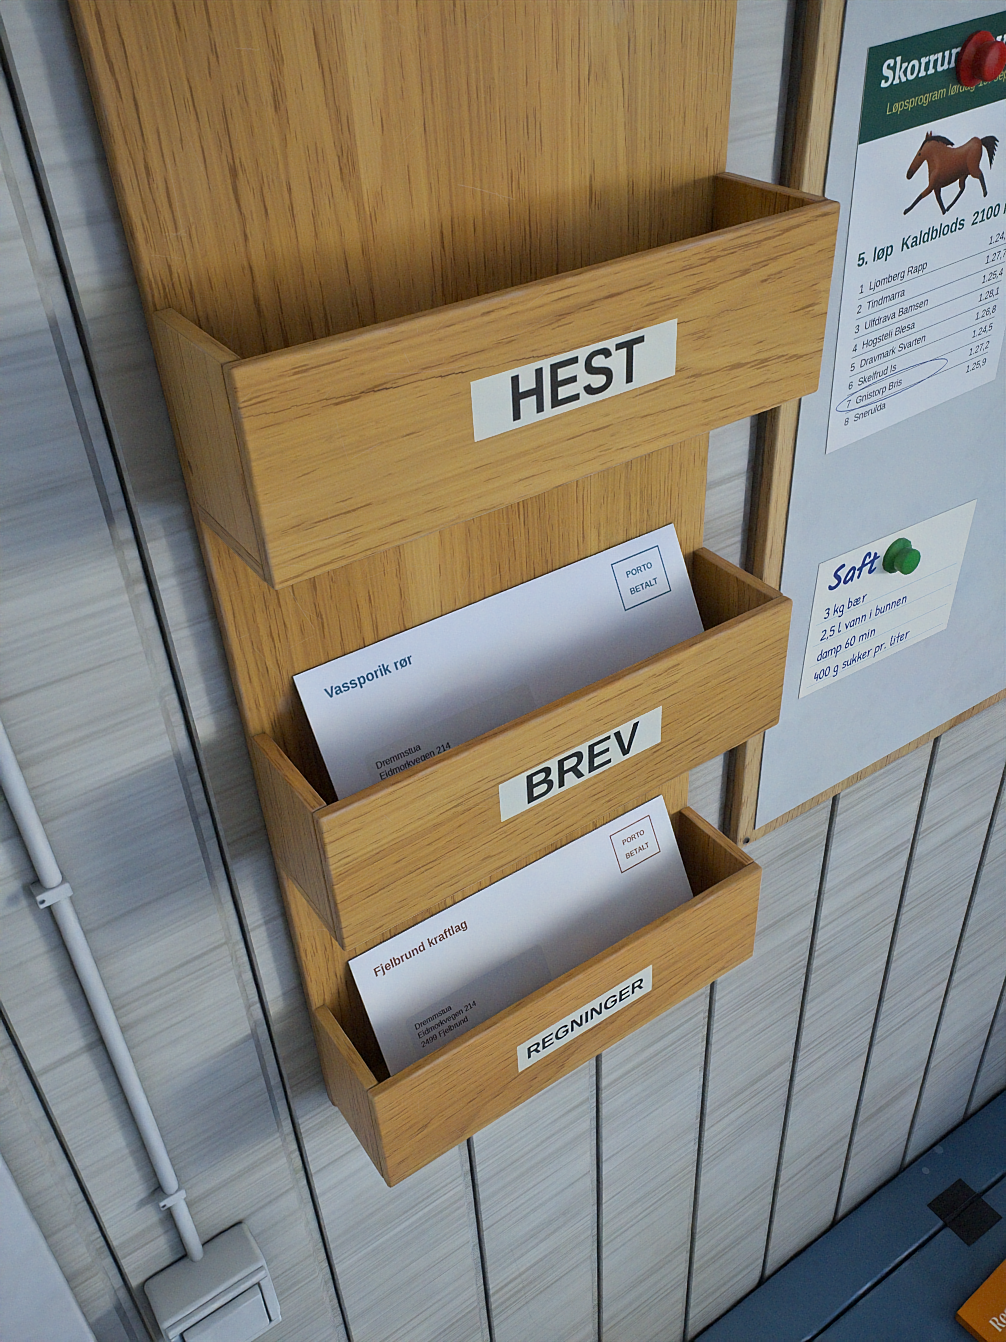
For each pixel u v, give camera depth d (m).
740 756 0.803
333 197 0.447
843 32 0.548
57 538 0.461
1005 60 0.596
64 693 0.495
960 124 0.620
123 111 0.393
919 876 1.084
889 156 0.601
